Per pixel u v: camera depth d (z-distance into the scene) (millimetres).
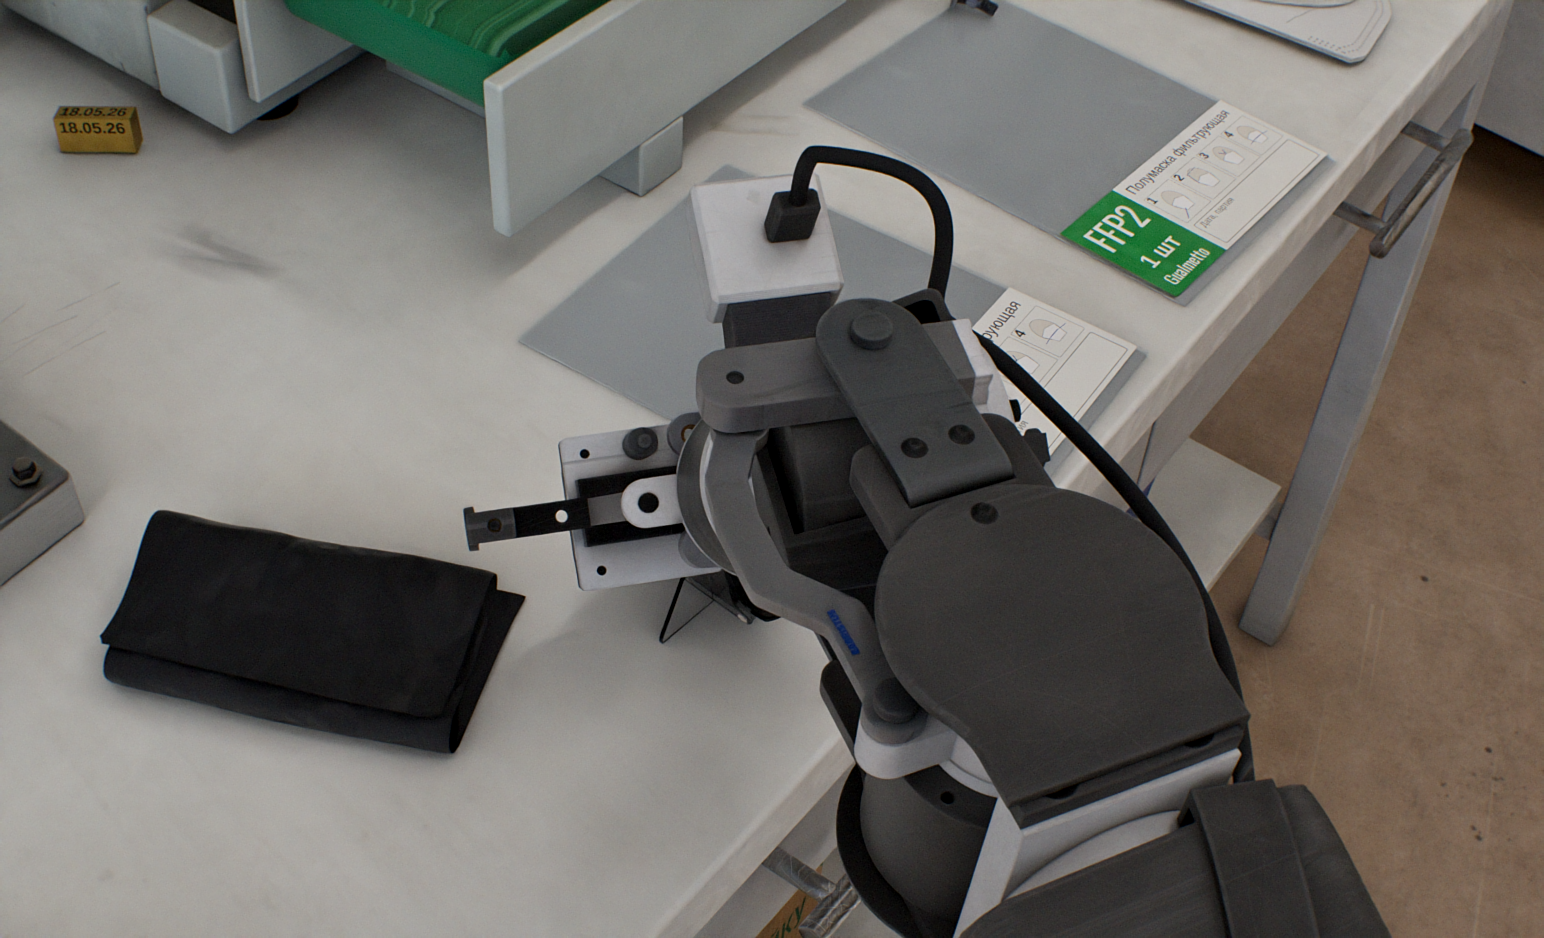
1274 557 1674
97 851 581
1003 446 385
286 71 817
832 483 405
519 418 724
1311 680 1721
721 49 813
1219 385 991
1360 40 931
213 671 614
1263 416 1966
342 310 764
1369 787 1637
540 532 532
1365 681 1721
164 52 820
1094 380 747
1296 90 906
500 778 609
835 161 448
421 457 708
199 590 631
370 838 590
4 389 726
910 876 394
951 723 337
